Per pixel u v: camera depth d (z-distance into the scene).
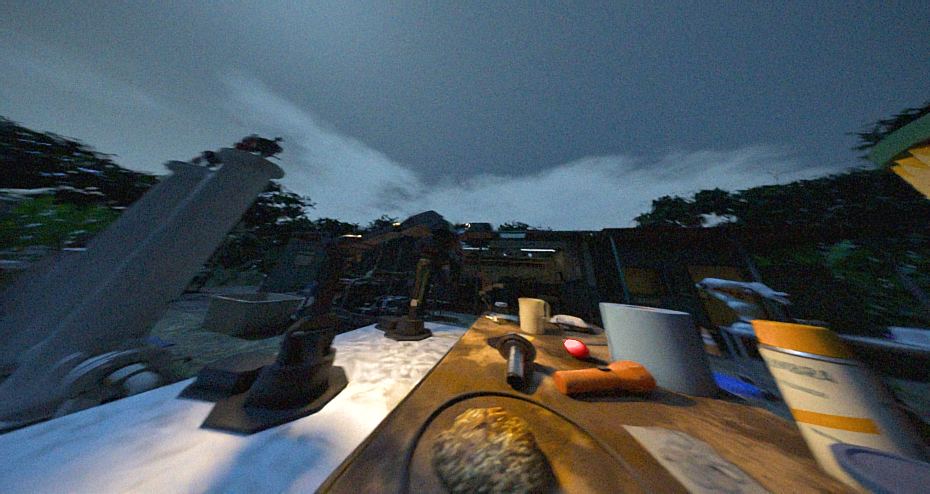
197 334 1.943
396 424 0.216
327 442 0.259
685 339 0.364
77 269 1.015
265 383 0.318
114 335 0.776
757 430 0.251
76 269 1.013
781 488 0.175
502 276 7.001
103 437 0.243
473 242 6.809
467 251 8.105
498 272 7.313
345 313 1.753
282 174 1.346
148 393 0.326
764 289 1.604
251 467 0.220
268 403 0.305
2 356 0.856
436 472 0.166
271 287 5.107
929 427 1.109
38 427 0.250
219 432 0.262
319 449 0.248
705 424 0.255
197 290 4.486
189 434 0.256
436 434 0.206
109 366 0.631
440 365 0.369
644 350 0.381
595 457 0.193
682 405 0.295
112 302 0.783
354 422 0.297
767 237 3.167
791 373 0.216
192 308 2.938
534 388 0.312
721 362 2.279
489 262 7.468
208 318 2.162
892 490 0.120
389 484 0.154
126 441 0.240
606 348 0.555
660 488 0.167
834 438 0.188
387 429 0.208
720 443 0.224
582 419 0.247
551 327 0.780
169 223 0.938
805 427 0.205
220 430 0.264
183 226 0.951
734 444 0.224
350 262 7.259
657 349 0.370
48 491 0.185
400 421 0.221
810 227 2.712
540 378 0.347
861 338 1.247
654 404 0.293
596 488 0.163
